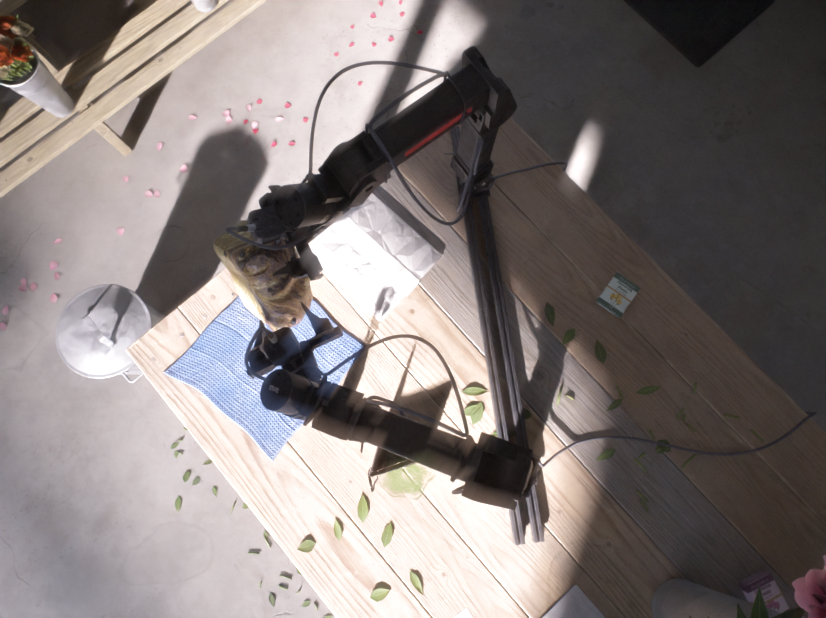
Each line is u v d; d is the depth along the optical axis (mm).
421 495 1151
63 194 2223
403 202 1273
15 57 1691
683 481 1158
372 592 1111
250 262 935
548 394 1191
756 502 1151
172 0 2110
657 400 1190
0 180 1968
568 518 1143
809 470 1164
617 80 2330
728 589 1119
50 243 2184
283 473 1158
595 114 2300
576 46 2360
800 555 1132
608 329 1219
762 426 1180
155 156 2256
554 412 1184
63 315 1824
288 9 2388
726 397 1192
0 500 2000
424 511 1145
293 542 1132
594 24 2381
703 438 1175
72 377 2085
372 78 2327
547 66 2342
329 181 818
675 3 2389
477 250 1231
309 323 1217
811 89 2326
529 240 1257
